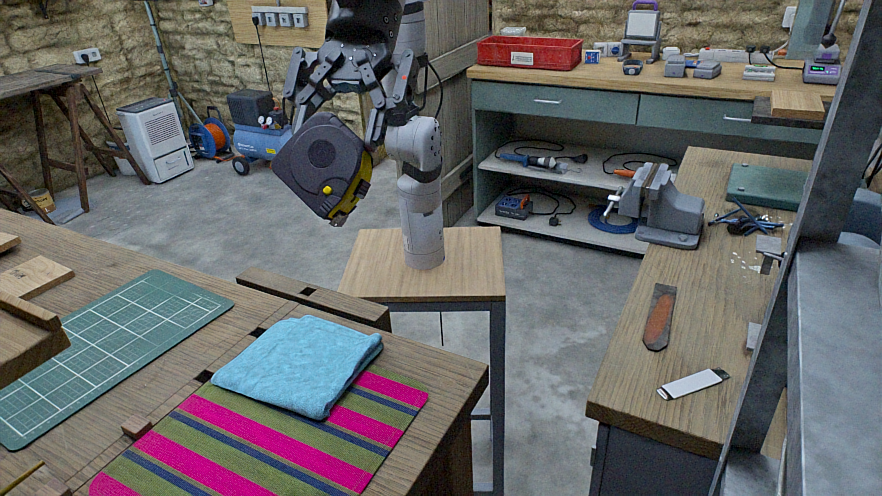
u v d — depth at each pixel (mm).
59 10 3464
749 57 2239
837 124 443
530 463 1677
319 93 585
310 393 735
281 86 3774
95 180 3813
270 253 2837
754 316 985
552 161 2611
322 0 3251
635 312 1012
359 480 642
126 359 845
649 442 822
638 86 2159
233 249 2893
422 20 985
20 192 3029
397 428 704
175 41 4056
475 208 2864
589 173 2597
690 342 935
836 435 310
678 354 912
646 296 1051
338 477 647
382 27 557
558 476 1633
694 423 790
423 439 692
